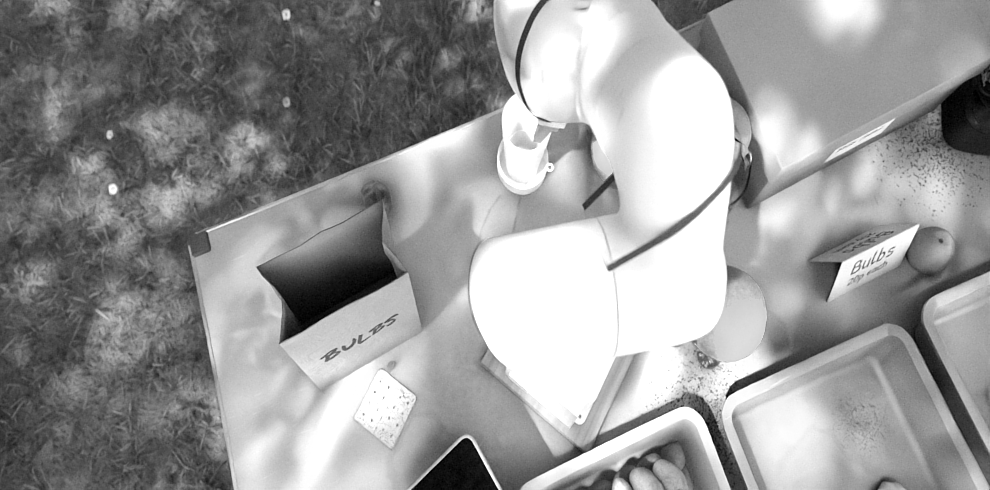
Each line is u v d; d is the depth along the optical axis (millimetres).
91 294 1655
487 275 474
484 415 900
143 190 1724
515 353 460
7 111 1767
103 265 1673
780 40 918
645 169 419
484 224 969
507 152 925
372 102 1801
